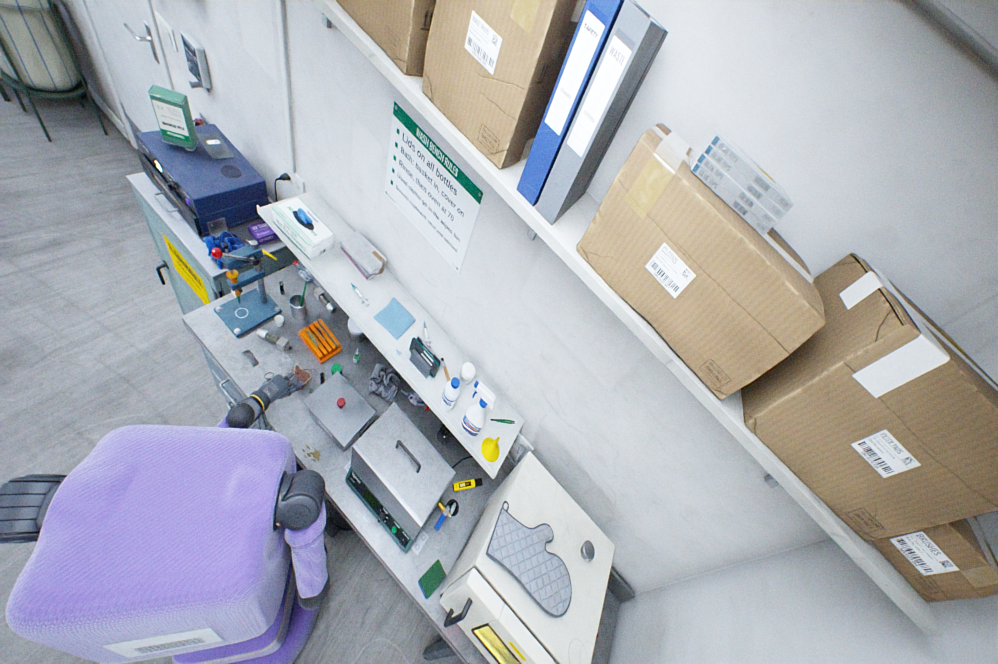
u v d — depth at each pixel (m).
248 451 0.845
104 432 1.666
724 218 0.520
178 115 1.328
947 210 0.573
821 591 0.871
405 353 1.305
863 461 0.564
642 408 1.076
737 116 0.665
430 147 1.086
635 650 1.326
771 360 0.559
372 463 1.114
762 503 0.990
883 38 0.535
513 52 0.589
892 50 0.535
